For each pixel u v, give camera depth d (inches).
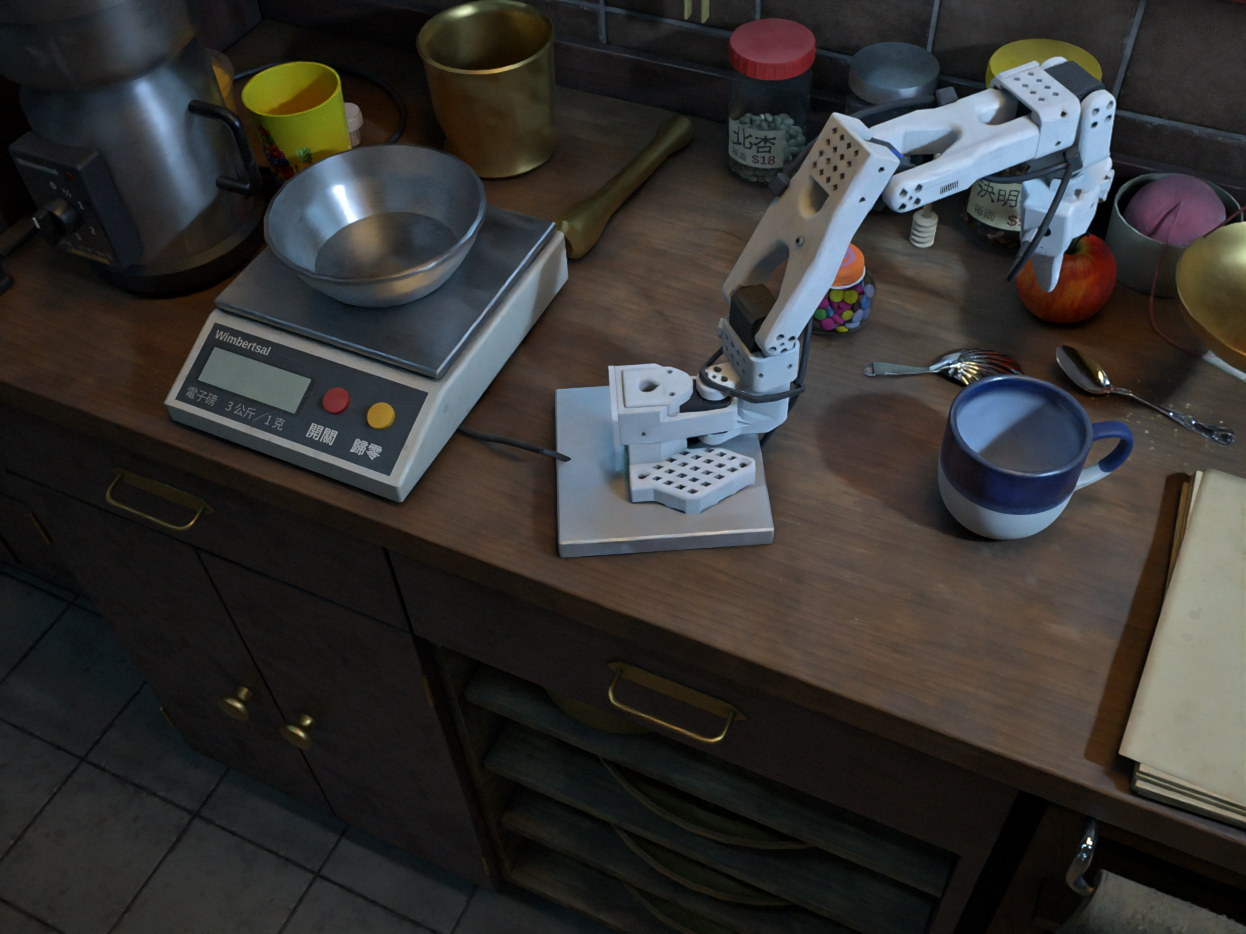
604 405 35.06
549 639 36.13
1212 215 36.49
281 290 36.01
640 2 43.79
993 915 48.84
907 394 35.76
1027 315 37.71
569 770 48.73
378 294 33.88
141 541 45.04
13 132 42.21
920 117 29.05
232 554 42.12
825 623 30.73
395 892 61.21
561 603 32.36
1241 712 27.67
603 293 39.28
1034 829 45.68
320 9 49.91
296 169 39.65
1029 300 36.85
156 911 61.13
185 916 60.90
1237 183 38.36
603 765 48.80
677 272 39.79
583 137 44.98
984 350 36.27
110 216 36.72
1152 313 37.12
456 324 34.69
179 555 44.37
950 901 38.73
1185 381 35.59
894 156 27.41
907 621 30.66
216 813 64.44
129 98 35.22
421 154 37.17
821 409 35.53
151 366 38.01
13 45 33.01
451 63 43.56
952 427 30.22
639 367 32.15
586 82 46.58
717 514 32.28
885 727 29.64
